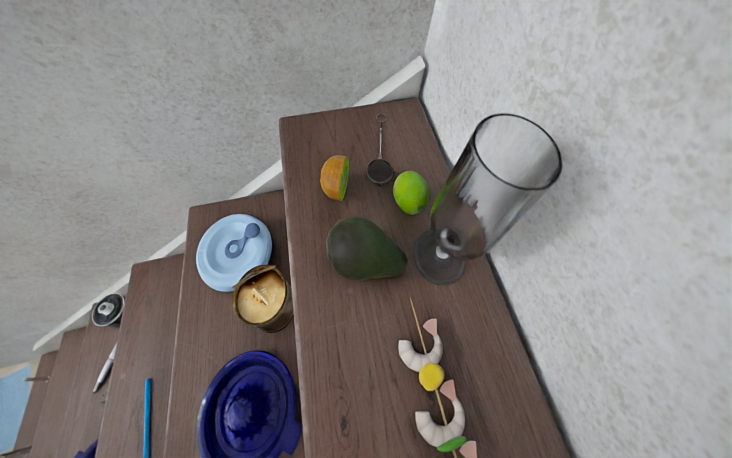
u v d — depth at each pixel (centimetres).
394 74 46.6
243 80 41.6
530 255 28.2
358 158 40.7
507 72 27.3
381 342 29.2
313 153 40.8
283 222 55.8
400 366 28.3
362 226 28.3
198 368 43.4
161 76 38.2
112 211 57.6
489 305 31.5
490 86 30.2
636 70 16.7
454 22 35.2
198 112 44.0
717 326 14.9
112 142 44.6
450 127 40.5
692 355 16.2
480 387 27.7
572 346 24.7
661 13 15.1
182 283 49.4
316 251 33.7
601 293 21.2
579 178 21.5
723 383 15.0
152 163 50.0
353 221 28.8
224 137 49.2
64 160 45.1
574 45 20.2
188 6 32.6
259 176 58.6
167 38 34.7
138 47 34.7
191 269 50.6
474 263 33.8
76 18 30.9
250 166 56.8
